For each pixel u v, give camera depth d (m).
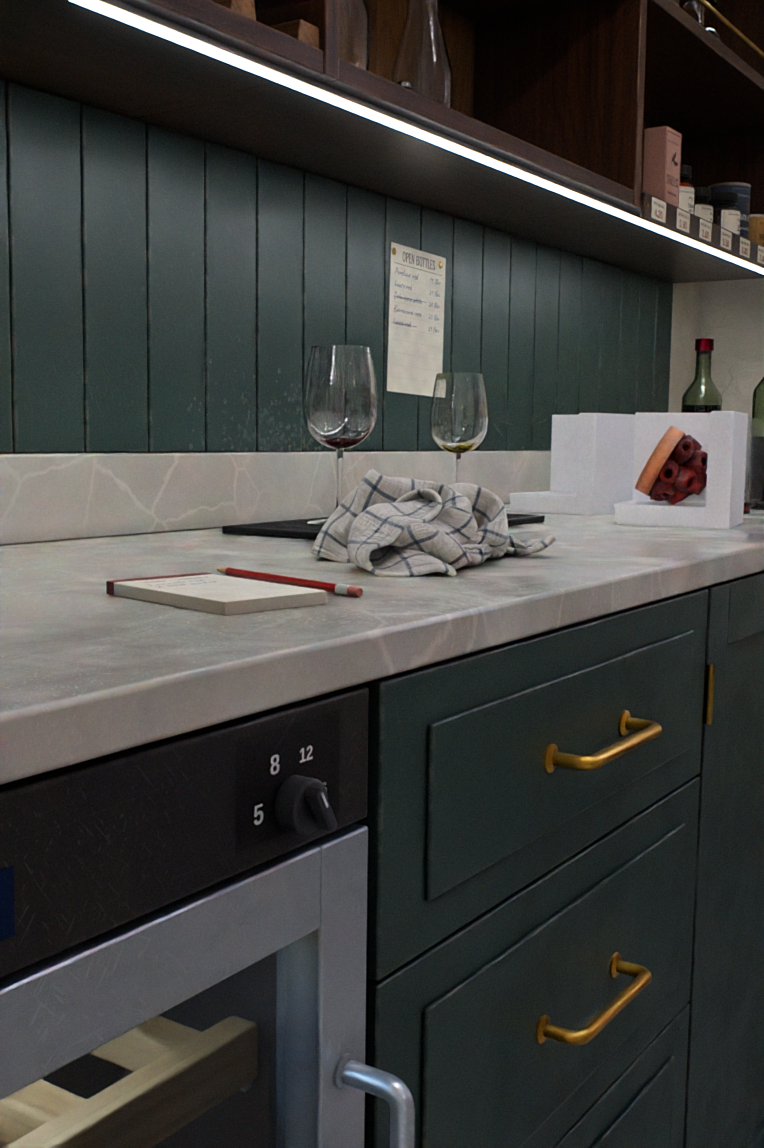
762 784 1.438
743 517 1.797
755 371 2.757
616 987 1.064
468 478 1.948
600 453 1.790
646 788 1.099
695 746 1.203
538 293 2.117
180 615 0.756
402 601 0.834
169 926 0.583
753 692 1.380
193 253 1.399
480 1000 0.851
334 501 1.651
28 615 0.748
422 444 1.839
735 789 1.350
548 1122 0.974
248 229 1.474
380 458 1.736
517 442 2.093
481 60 1.877
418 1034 0.790
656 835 1.130
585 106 1.790
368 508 1.035
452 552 1.009
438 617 0.768
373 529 1.015
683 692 1.150
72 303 1.256
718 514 1.561
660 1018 1.177
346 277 1.649
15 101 1.178
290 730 0.654
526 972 0.909
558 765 0.907
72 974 0.533
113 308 1.303
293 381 1.569
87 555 1.116
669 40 1.947
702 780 1.230
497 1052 0.879
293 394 1.571
